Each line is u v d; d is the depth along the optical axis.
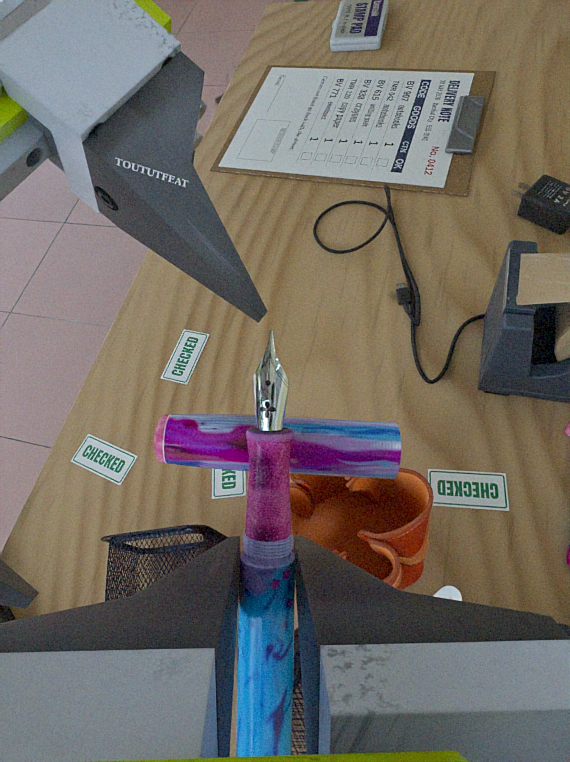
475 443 0.412
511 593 0.356
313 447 0.121
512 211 0.521
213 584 0.093
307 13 0.776
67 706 0.058
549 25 0.661
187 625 0.075
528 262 0.359
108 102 0.119
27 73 0.115
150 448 0.460
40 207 1.846
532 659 0.065
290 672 0.117
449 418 0.426
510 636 0.073
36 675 0.062
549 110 0.584
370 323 0.485
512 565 0.364
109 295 1.575
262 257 0.549
